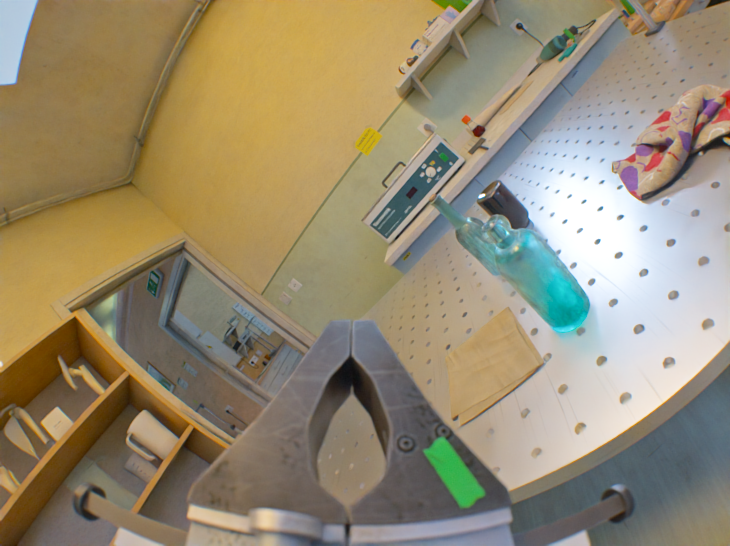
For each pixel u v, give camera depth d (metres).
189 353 2.580
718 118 0.140
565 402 0.223
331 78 1.339
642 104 0.324
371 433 0.493
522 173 0.685
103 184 1.468
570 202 0.417
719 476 0.224
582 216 0.367
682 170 0.204
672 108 0.223
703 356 0.116
